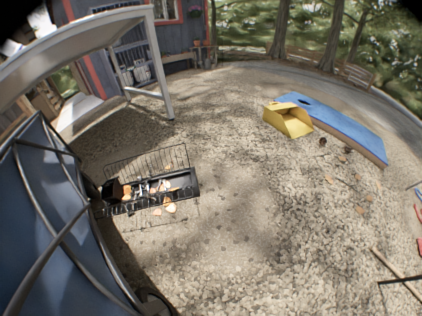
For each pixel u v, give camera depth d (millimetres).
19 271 58
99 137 1038
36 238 111
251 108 1154
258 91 1437
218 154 815
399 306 304
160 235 569
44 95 1496
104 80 1518
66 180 316
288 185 694
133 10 272
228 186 690
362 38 7810
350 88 2746
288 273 485
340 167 779
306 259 510
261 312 418
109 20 248
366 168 788
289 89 1584
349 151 844
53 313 70
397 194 661
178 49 1992
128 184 653
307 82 2047
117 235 563
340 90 2161
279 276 483
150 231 577
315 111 1049
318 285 449
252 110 1129
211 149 841
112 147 924
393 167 827
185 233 574
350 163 804
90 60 1085
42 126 265
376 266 444
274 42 4156
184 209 630
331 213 609
